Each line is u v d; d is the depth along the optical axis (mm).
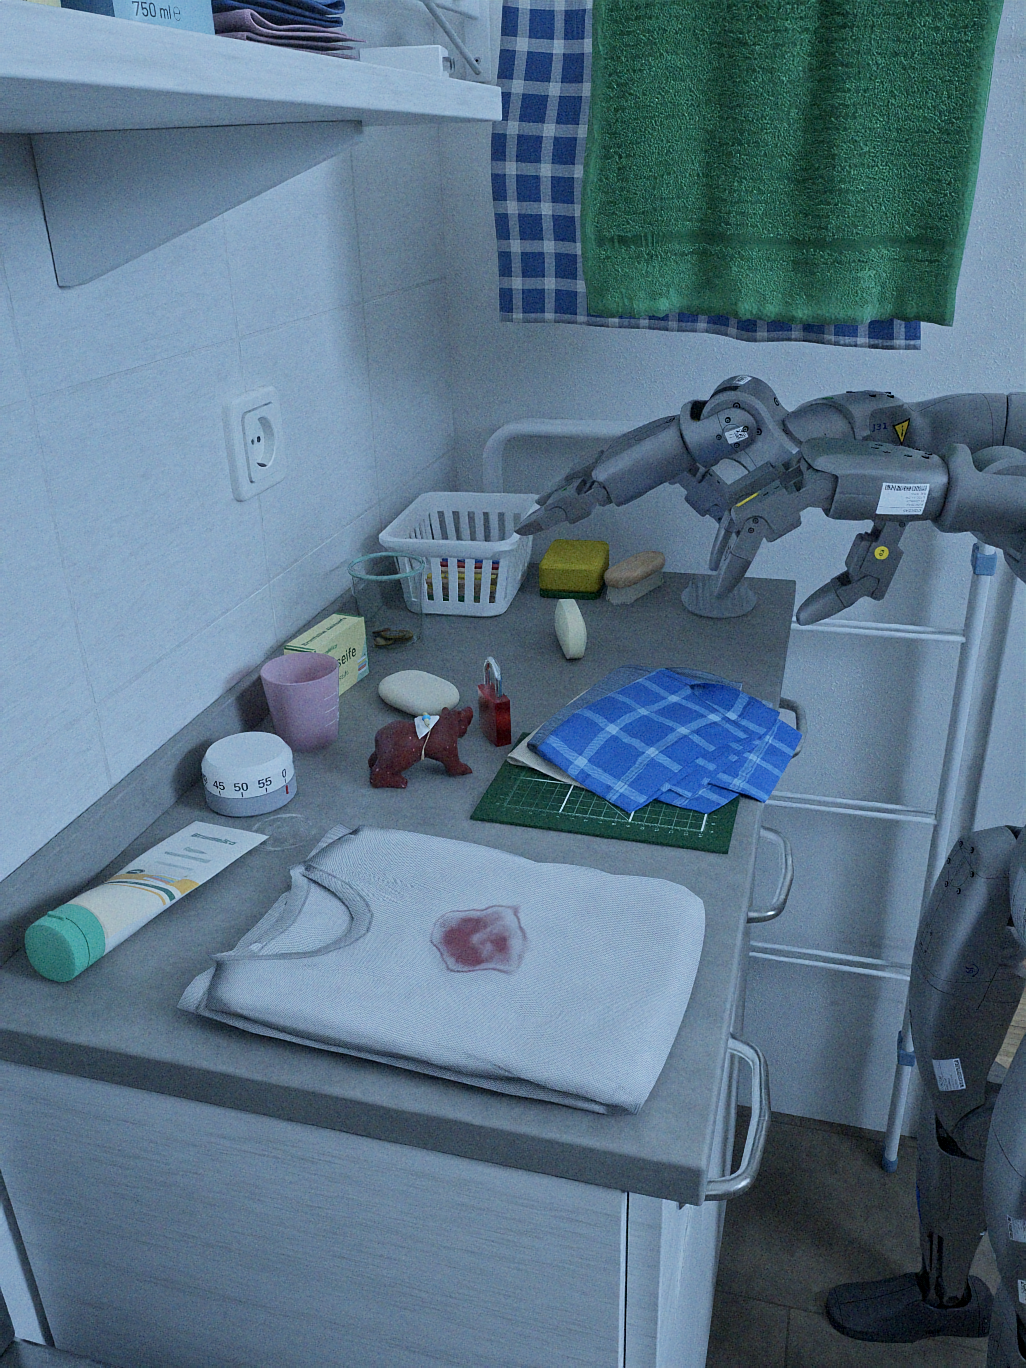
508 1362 616
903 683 1359
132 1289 689
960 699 1273
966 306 1169
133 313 739
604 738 834
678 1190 520
